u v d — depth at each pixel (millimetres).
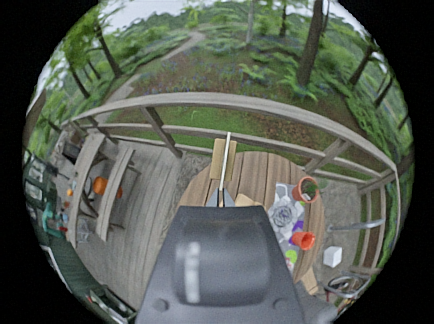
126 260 979
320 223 394
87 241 963
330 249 787
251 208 76
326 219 1071
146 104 725
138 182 1531
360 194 1004
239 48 3519
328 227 1010
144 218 1294
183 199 515
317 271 732
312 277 311
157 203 1384
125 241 1130
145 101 739
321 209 424
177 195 1424
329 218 1065
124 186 1513
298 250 358
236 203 428
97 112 889
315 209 431
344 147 574
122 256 1001
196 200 510
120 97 2971
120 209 1346
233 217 69
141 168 1633
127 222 1259
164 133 1141
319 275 682
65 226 472
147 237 1176
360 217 873
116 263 918
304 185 409
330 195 1207
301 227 406
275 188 505
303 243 343
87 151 983
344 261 617
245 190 514
